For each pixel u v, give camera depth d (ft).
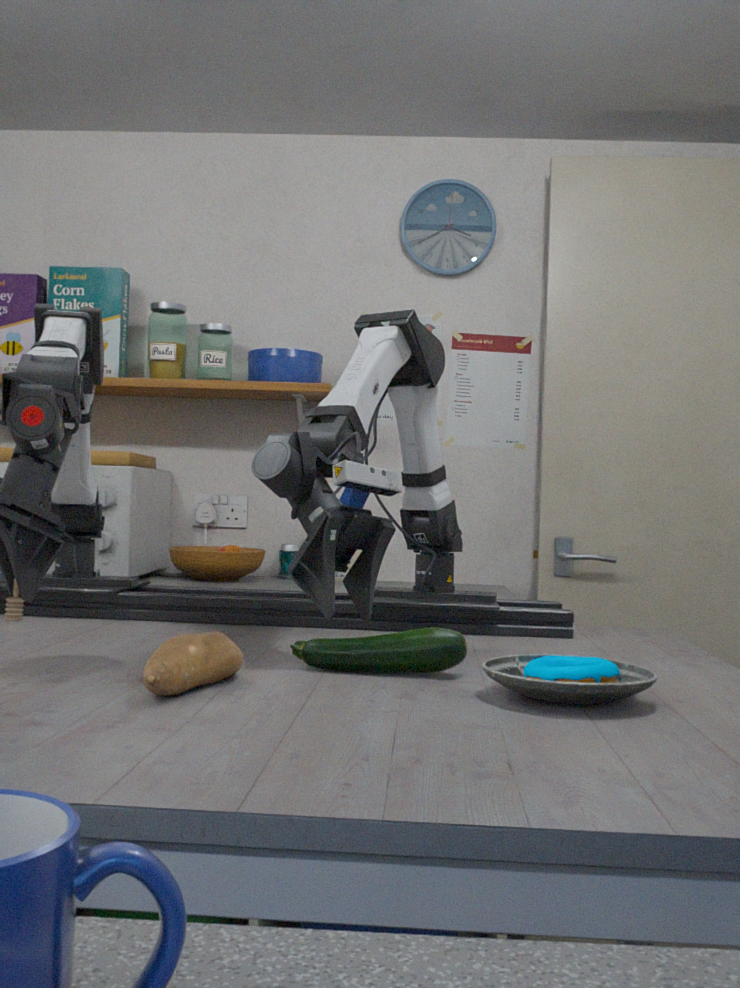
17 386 3.637
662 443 7.515
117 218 8.244
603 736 2.635
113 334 7.792
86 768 2.156
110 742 2.391
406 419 4.647
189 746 2.380
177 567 7.479
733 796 2.108
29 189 8.276
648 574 7.519
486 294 8.113
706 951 1.421
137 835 1.904
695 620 7.490
